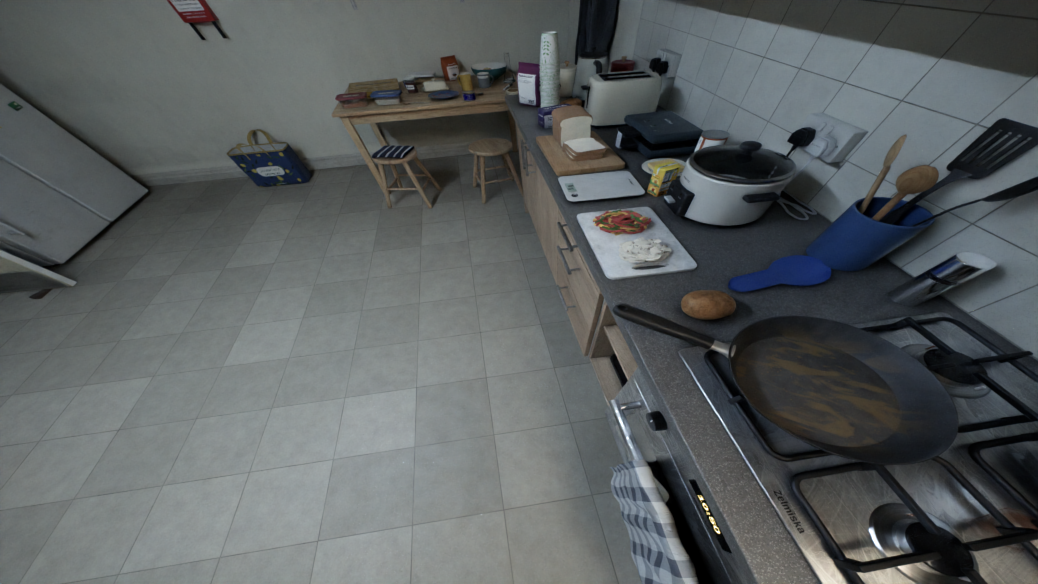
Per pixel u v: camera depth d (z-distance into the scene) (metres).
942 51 0.584
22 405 1.498
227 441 1.345
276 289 1.956
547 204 1.414
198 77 2.327
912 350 0.570
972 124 0.568
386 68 2.442
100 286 2.042
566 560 1.041
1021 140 0.518
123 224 2.529
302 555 1.078
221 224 2.471
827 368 0.511
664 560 0.563
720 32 1.051
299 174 2.794
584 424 1.332
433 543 1.085
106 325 1.815
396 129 2.847
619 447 1.005
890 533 0.400
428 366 1.549
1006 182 0.546
